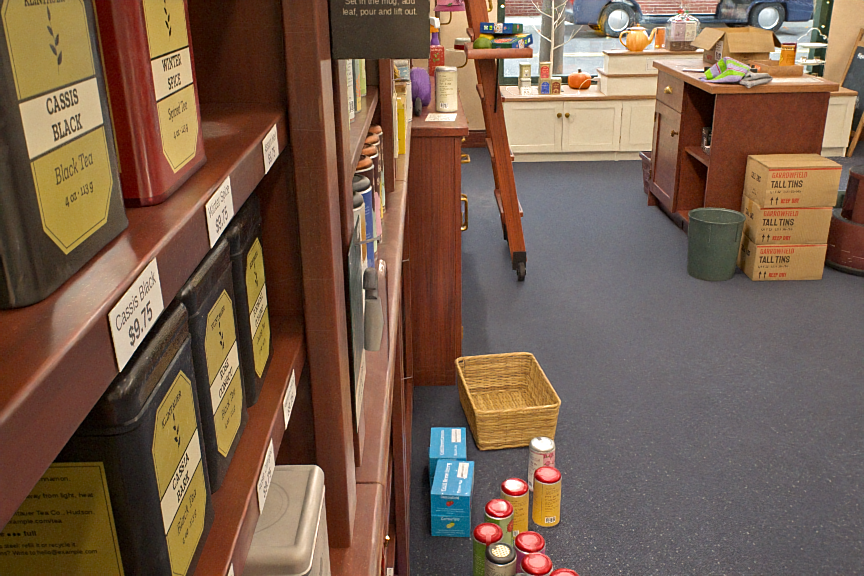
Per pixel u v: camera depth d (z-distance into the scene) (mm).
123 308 211
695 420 2528
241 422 404
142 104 272
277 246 526
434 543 2012
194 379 319
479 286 3593
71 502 262
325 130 466
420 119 2550
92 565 271
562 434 2465
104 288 212
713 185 3717
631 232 4270
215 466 358
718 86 3546
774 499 2155
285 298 539
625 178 5318
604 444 2411
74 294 208
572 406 2618
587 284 3597
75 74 224
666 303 3387
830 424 2496
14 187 192
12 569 271
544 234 4259
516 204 3542
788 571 1902
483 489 2214
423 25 500
